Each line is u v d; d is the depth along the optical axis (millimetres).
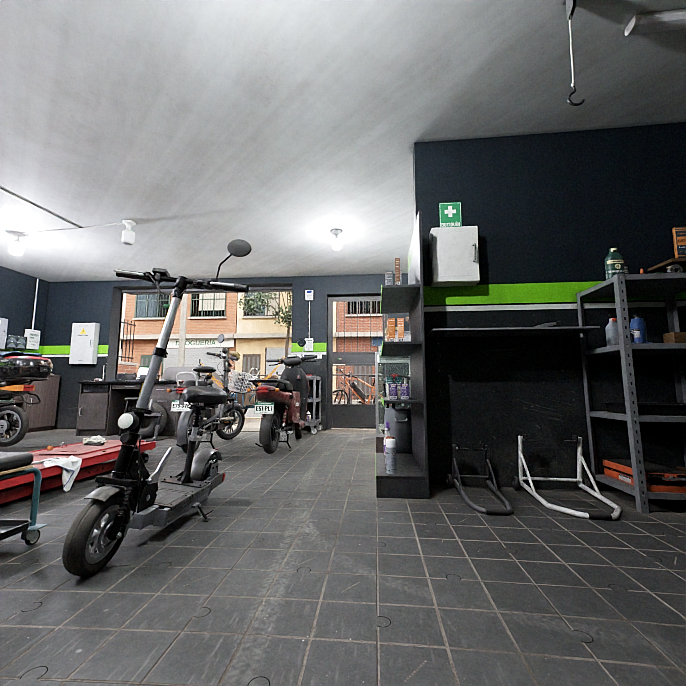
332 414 5831
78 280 6271
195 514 1880
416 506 2001
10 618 1060
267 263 5378
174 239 4536
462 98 2350
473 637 960
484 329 2248
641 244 2519
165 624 1014
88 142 2784
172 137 2714
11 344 5638
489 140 2705
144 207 3749
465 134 2675
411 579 1241
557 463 2397
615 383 2425
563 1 1787
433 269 2498
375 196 3514
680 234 2325
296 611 1065
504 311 2544
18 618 1057
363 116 2496
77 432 5083
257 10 1820
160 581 1235
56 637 973
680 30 1949
